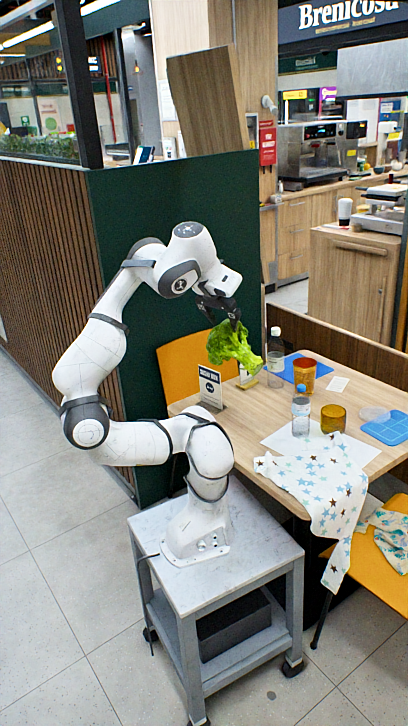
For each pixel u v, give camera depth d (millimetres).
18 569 2141
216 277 1228
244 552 1436
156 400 2241
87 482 2613
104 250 1865
